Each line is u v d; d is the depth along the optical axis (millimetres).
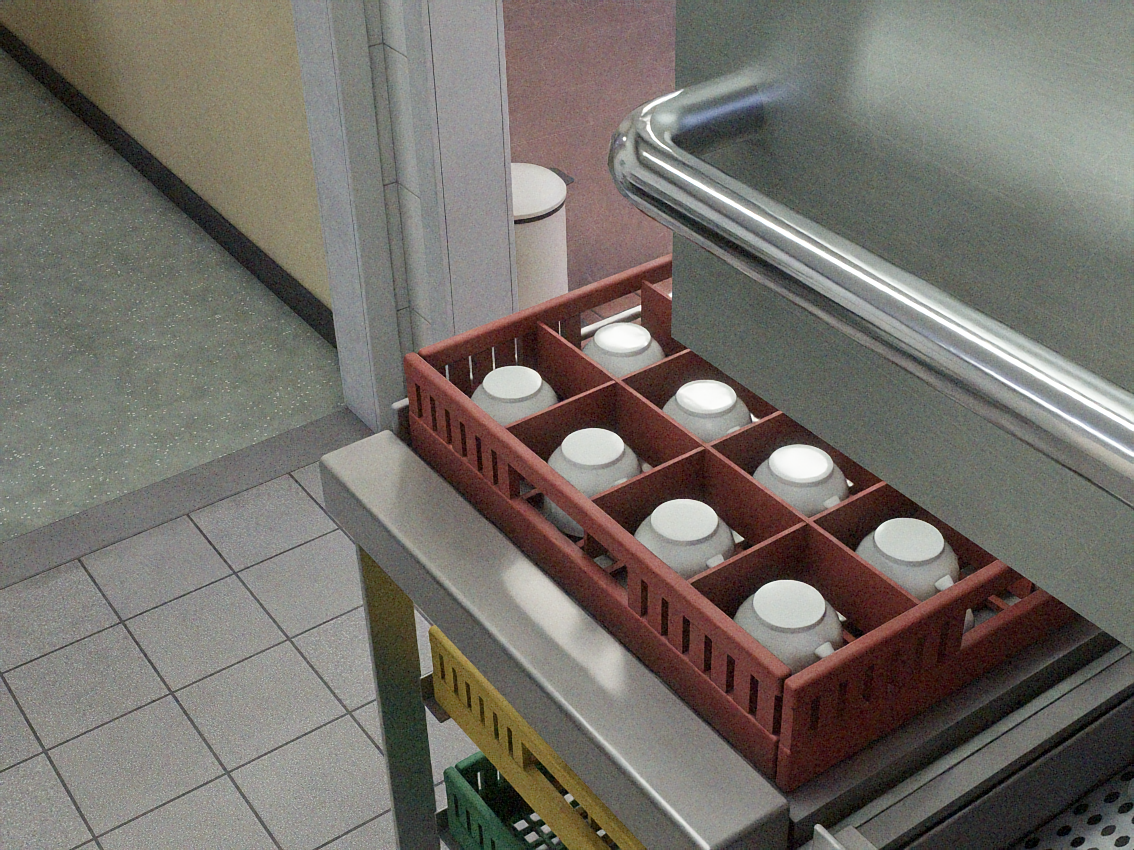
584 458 1237
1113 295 488
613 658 1124
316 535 2676
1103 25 455
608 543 1127
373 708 2335
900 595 1075
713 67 615
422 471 1315
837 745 1050
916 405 585
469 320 2693
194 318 3282
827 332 614
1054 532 548
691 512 1177
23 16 4295
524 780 1425
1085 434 413
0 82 4366
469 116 2490
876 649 1020
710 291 672
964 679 1114
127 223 3645
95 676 2407
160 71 3494
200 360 3146
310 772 2234
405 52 2467
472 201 2575
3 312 3324
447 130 2478
